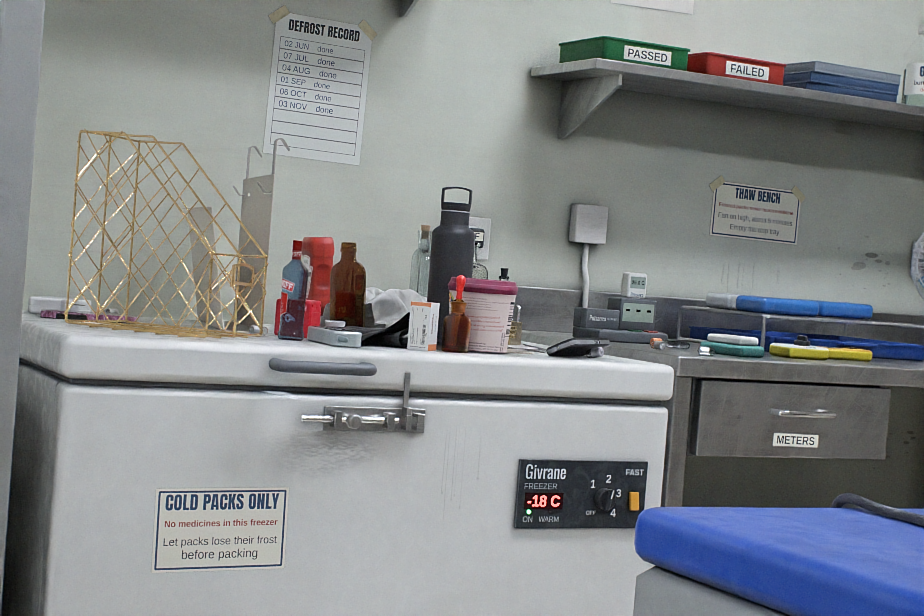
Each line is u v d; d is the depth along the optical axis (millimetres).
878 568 868
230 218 3077
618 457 2645
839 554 904
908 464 3869
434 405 2489
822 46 3682
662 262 3522
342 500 2429
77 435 2244
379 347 2533
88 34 2937
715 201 3573
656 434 2675
